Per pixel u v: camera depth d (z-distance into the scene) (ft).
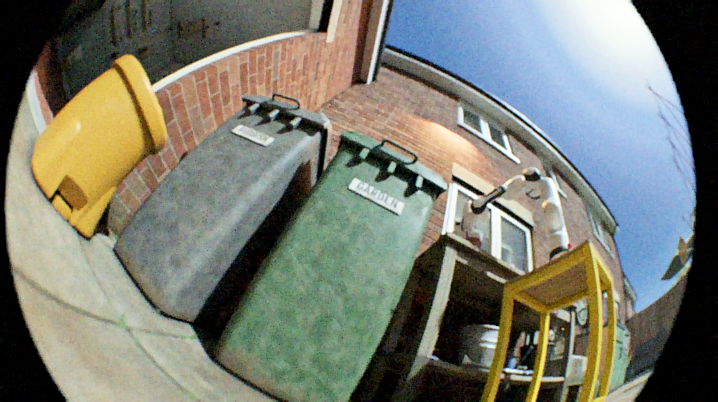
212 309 2.154
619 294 5.830
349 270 1.960
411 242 2.265
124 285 1.071
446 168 6.943
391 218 2.373
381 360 2.857
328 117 7.114
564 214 7.980
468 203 4.055
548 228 2.454
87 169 0.709
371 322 1.737
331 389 1.340
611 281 1.151
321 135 2.964
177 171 2.097
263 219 2.562
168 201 1.864
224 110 3.408
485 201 3.550
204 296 1.900
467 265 2.884
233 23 6.099
